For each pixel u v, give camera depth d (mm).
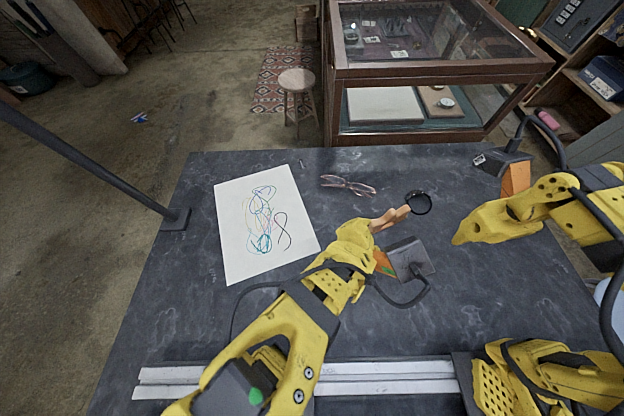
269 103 1934
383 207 483
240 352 127
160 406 317
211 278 412
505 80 457
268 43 2562
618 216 138
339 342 353
